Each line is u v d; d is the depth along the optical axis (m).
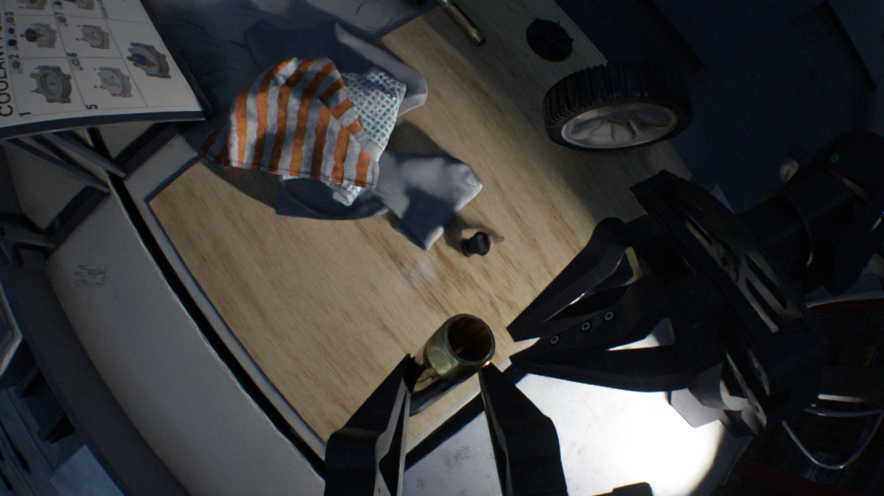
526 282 0.553
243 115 0.487
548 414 0.539
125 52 0.412
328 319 0.502
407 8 0.579
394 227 0.531
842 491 0.666
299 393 0.483
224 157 0.482
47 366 0.335
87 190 0.460
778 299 0.115
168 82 0.457
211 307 0.479
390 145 0.544
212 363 0.470
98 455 0.335
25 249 0.391
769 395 0.096
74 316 0.435
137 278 0.463
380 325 0.512
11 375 0.351
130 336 0.451
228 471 0.453
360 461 0.133
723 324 0.137
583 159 0.594
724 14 1.327
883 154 0.112
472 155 0.562
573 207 0.580
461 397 0.518
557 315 0.197
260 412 0.474
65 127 0.292
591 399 0.553
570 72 0.611
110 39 0.397
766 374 0.094
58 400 0.333
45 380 0.363
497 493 0.512
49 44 0.302
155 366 0.453
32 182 0.438
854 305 1.193
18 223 0.407
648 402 0.569
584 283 0.185
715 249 0.169
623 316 0.146
